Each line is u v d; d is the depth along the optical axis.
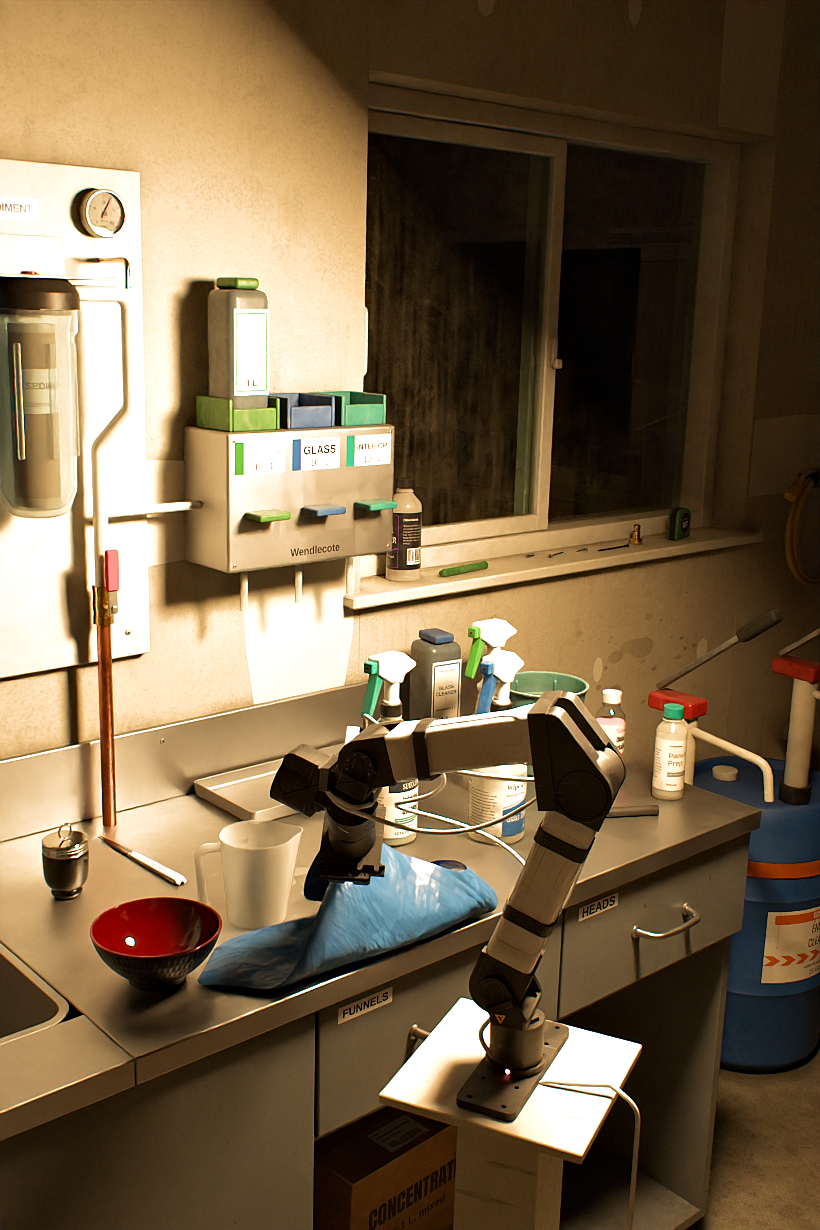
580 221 11.488
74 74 1.858
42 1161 1.399
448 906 1.731
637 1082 2.479
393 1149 2.156
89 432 1.962
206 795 2.176
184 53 1.964
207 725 2.213
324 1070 1.655
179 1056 1.482
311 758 1.501
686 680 3.139
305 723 2.355
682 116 2.734
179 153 1.990
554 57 2.462
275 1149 1.625
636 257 7.673
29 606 1.952
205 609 2.183
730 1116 2.867
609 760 1.396
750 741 3.380
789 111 2.972
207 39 1.984
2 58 1.788
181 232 2.018
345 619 2.390
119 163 1.929
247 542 2.052
